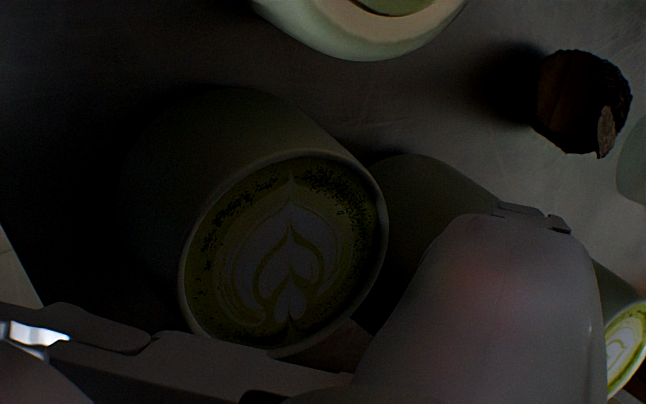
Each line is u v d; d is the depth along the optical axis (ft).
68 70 0.657
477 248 0.356
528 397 0.252
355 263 0.693
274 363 0.349
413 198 0.810
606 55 1.135
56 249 0.731
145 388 0.303
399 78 0.899
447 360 0.269
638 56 1.190
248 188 0.576
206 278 0.593
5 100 0.635
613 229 1.407
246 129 0.611
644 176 1.387
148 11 0.676
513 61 1.010
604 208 1.348
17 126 0.652
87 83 0.673
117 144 0.718
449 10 0.620
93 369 0.305
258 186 0.581
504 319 0.290
